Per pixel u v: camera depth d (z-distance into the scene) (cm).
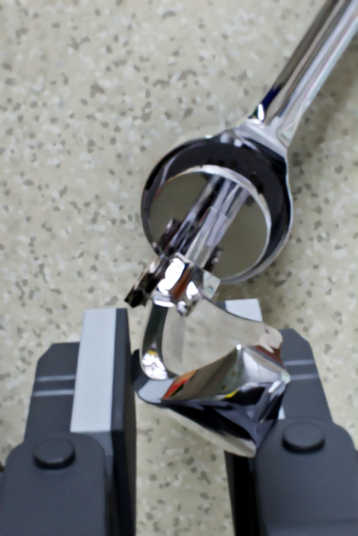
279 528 9.9
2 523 10.9
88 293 29.2
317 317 28.7
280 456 11.8
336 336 28.8
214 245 25.1
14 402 30.4
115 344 14.7
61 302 29.3
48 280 29.2
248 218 24.5
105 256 28.8
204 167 24.3
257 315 15.3
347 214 27.8
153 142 27.8
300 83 24.6
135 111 27.6
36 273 29.2
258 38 26.7
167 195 24.7
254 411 9.2
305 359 14.8
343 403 29.3
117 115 27.7
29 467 11.9
